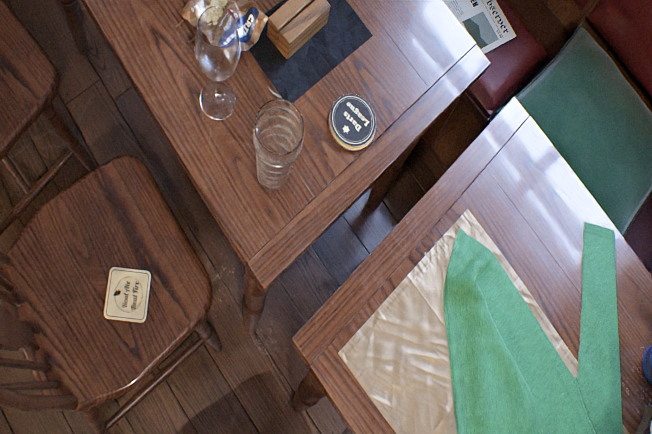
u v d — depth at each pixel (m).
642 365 1.079
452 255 1.081
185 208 1.782
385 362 0.992
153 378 1.450
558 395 1.025
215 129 1.083
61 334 1.176
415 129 1.164
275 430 1.609
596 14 1.624
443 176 1.140
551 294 1.096
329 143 1.117
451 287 1.051
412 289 1.046
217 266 1.740
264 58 1.154
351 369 0.977
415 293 1.045
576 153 1.420
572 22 1.748
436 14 1.277
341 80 1.171
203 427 1.575
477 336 1.023
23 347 1.152
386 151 1.135
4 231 1.508
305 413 1.641
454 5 1.653
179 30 1.141
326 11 1.166
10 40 1.382
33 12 1.912
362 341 0.997
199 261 1.291
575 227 1.157
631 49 1.573
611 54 1.684
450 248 1.088
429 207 1.111
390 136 1.148
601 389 1.044
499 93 1.590
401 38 1.236
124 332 1.204
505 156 1.183
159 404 1.573
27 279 1.199
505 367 1.011
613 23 1.588
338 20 1.220
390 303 1.030
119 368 1.177
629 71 1.659
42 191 1.712
